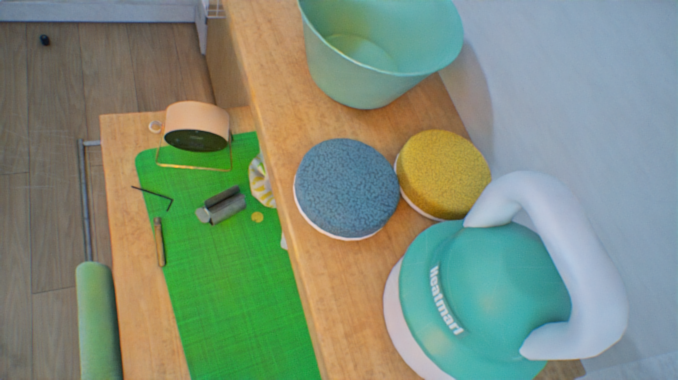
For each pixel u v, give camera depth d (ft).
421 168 1.384
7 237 5.168
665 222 1.134
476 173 1.430
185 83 6.797
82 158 2.699
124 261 2.403
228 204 2.556
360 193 1.285
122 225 2.490
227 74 5.760
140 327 2.272
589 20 1.253
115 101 6.350
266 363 2.336
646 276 1.194
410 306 1.075
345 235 1.261
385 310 1.201
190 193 2.674
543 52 1.401
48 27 6.653
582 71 1.290
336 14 1.615
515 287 0.949
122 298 2.315
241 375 2.279
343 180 1.291
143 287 2.365
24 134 5.792
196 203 2.653
